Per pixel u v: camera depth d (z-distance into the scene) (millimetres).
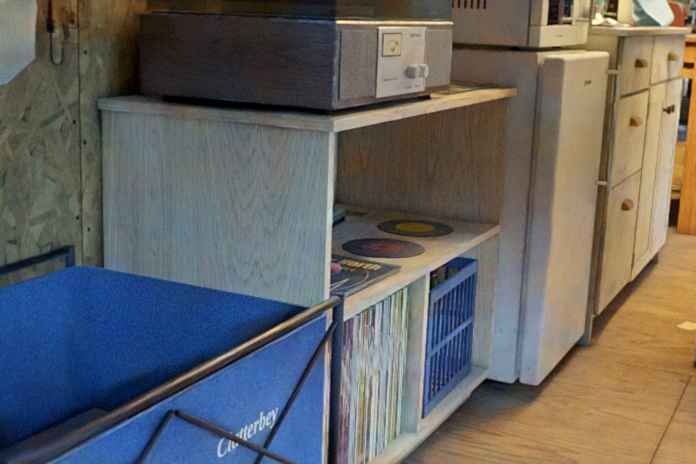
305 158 1554
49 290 1580
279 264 1610
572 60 2338
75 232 1701
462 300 2293
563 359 2774
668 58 3399
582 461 2142
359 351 1818
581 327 2818
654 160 3418
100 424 968
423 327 2017
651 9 3243
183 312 1560
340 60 1528
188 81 1642
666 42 3340
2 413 1521
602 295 2898
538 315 2415
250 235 1625
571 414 2393
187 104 1659
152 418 1074
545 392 2527
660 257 4003
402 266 1958
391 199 2490
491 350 2456
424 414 2136
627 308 3283
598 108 2651
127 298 1605
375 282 1837
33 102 1573
